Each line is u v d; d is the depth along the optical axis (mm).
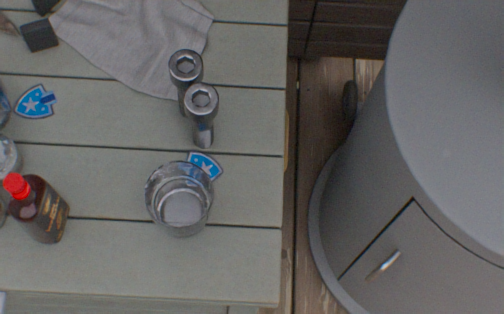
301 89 1659
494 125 865
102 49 1009
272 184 964
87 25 1015
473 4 920
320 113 1643
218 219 947
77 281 917
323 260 1511
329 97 1655
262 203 955
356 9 1431
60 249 929
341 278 1450
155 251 932
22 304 1258
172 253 932
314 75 1671
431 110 878
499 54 891
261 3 1044
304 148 1617
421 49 903
